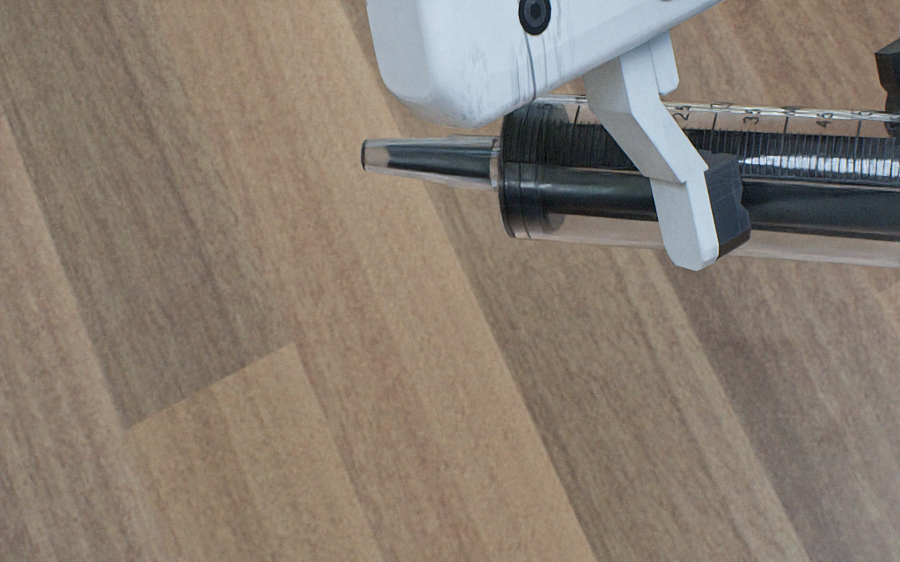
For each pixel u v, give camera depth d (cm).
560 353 80.5
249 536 77.3
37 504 77.8
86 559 76.9
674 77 55.2
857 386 80.0
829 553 77.2
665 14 54.2
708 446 79.0
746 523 77.7
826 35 86.6
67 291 81.5
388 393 79.8
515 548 77.2
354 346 80.6
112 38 86.3
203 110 84.9
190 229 82.7
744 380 80.1
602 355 80.5
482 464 78.6
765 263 82.2
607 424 79.3
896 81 59.3
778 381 80.1
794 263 82.2
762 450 78.9
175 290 81.5
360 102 85.1
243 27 86.6
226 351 80.5
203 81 85.5
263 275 81.8
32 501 77.9
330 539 77.3
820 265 82.2
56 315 81.1
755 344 80.7
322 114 84.9
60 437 78.9
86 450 78.7
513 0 52.4
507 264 82.1
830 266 82.1
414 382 80.0
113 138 84.4
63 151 84.1
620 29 53.7
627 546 77.3
